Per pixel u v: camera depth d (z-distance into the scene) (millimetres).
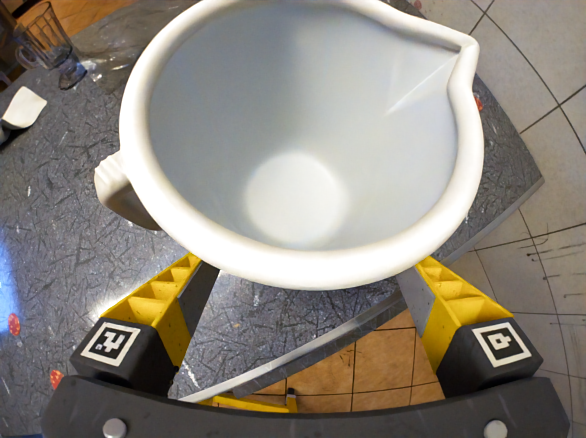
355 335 324
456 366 71
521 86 322
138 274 271
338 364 1091
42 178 285
